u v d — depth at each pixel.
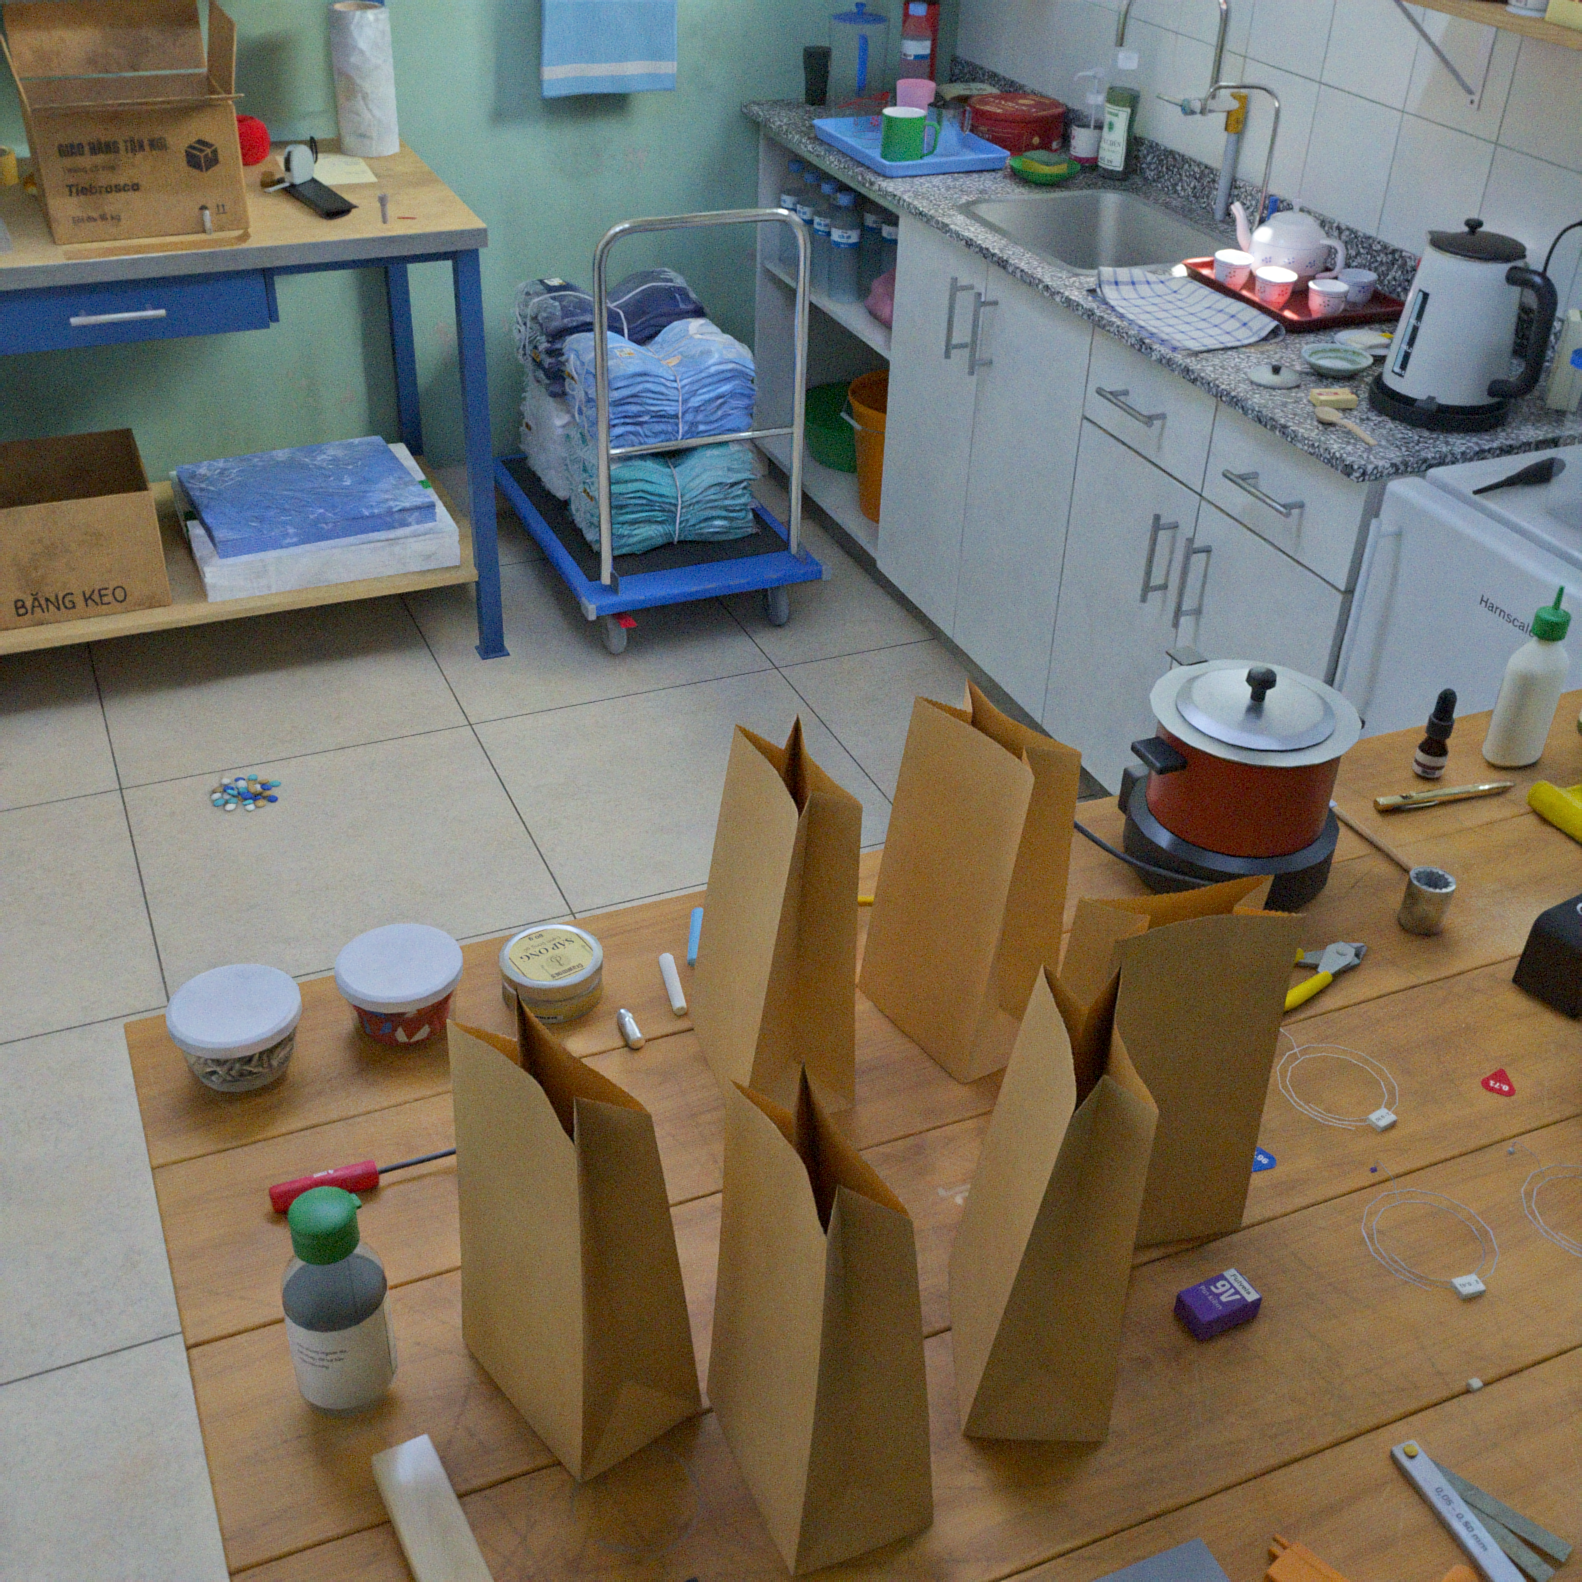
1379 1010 1.285
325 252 2.865
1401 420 2.304
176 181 2.802
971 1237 1.014
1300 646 2.388
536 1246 0.902
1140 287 2.694
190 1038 1.134
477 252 2.989
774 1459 0.899
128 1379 2.007
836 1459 0.882
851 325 3.533
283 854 2.852
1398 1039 1.259
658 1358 0.945
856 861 1.073
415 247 2.920
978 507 3.137
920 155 3.254
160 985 2.574
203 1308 1.024
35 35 2.827
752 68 3.660
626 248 3.753
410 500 3.309
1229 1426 0.982
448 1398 0.979
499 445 3.870
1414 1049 1.251
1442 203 2.631
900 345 3.290
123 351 3.449
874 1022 1.254
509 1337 0.958
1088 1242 0.911
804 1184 0.809
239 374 3.563
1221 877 1.340
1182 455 2.548
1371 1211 1.121
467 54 3.420
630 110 3.603
